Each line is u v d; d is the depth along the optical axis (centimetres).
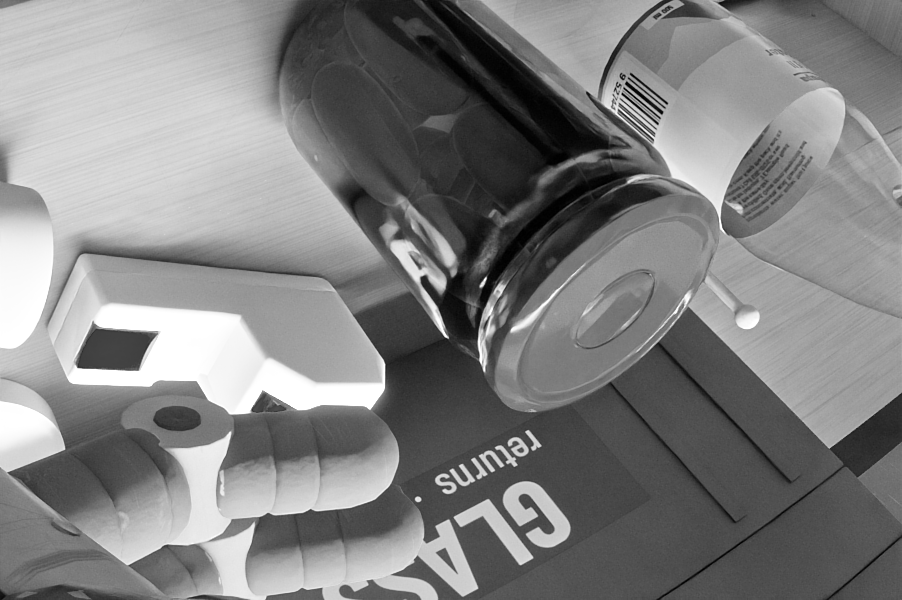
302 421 12.5
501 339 26.9
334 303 43.7
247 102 37.4
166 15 33.3
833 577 41.2
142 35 33.3
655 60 35.3
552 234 26.5
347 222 44.2
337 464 12.3
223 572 12.7
